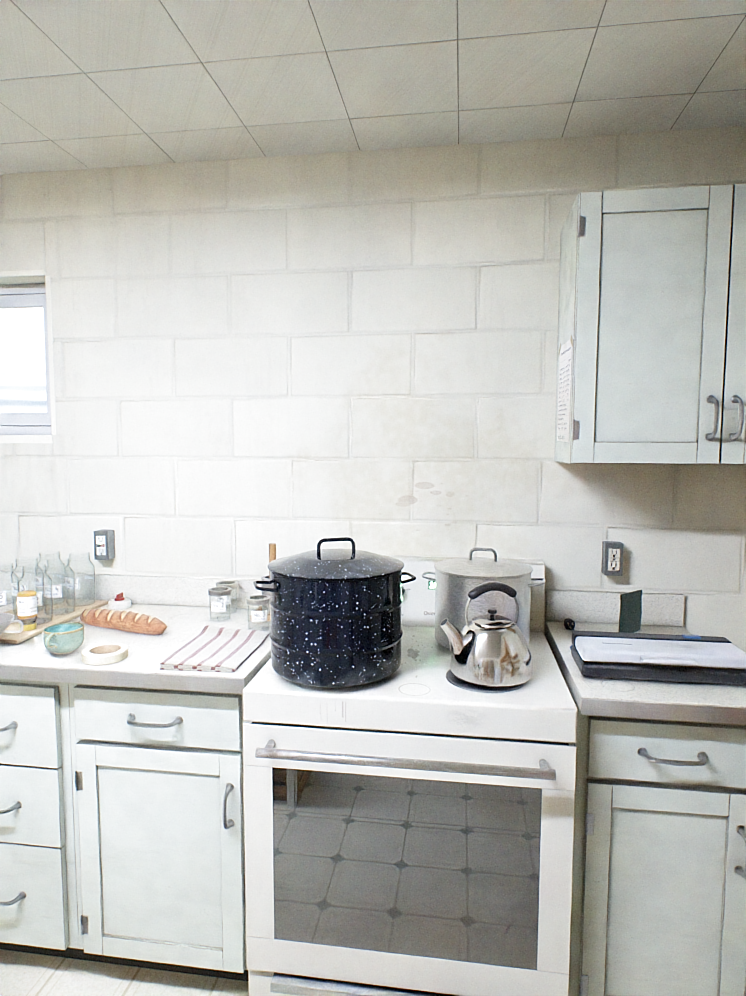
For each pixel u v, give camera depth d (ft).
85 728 5.318
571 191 6.219
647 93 5.405
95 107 5.646
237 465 6.945
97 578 7.245
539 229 6.281
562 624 6.430
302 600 4.662
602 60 4.940
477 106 5.614
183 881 5.337
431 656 5.545
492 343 6.441
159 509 7.119
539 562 6.335
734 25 4.524
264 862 4.877
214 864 5.281
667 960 4.798
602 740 4.700
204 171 6.716
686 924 4.754
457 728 4.579
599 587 6.502
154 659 5.354
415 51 4.831
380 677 4.803
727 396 5.230
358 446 6.730
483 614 5.393
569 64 4.991
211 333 6.861
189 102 5.559
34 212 7.034
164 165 6.773
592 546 6.469
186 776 5.249
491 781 4.562
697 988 4.783
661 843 4.729
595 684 4.819
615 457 5.400
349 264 6.580
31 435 7.271
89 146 6.385
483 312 6.427
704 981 4.771
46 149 6.454
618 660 4.875
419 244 6.461
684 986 4.796
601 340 5.360
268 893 4.895
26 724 5.396
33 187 7.010
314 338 6.700
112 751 5.300
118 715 5.263
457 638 4.895
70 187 6.949
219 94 5.431
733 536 6.266
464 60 4.942
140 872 5.389
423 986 4.775
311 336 6.708
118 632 6.119
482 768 4.367
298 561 4.909
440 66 5.022
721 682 4.778
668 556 6.370
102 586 7.244
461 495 6.618
